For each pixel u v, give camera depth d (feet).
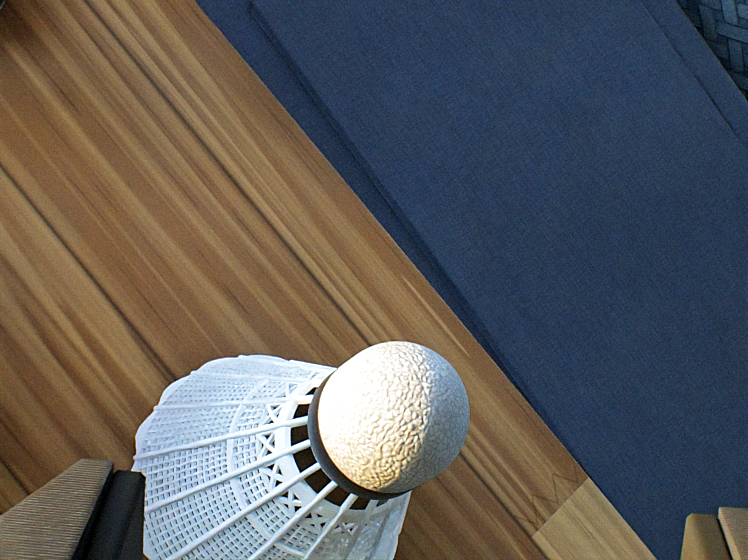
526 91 2.570
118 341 1.422
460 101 2.520
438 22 2.543
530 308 2.471
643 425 2.492
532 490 1.525
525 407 1.547
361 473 1.217
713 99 2.726
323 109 2.442
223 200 1.496
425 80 2.507
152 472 1.372
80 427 1.389
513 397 1.545
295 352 1.479
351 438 1.202
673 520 2.469
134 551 0.378
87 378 1.403
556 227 2.525
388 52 2.496
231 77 1.534
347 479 1.232
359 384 1.202
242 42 2.428
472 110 2.524
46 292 1.411
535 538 1.512
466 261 2.452
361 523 1.289
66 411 1.388
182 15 1.534
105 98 1.482
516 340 2.448
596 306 2.515
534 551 1.508
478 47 2.558
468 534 1.489
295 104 2.434
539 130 2.560
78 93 1.474
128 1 1.518
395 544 1.452
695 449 2.515
